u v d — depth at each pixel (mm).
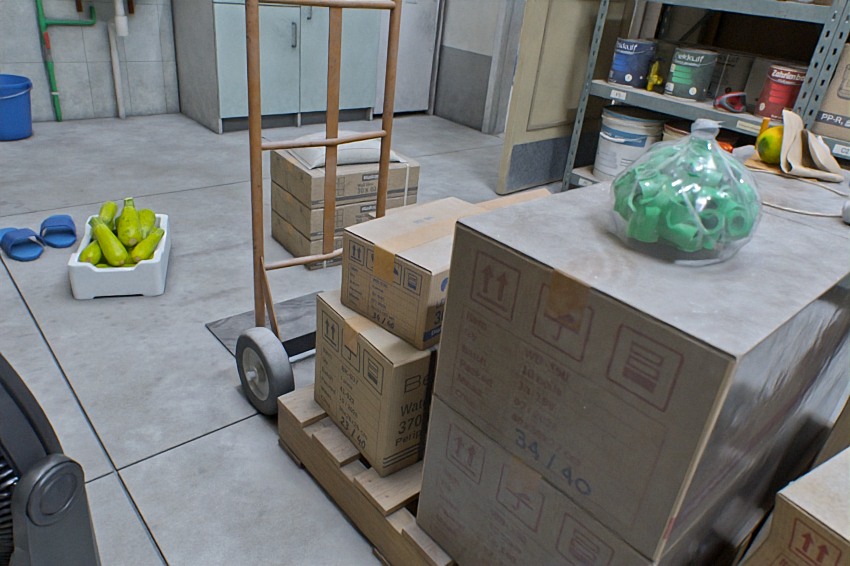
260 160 1250
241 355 1388
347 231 1050
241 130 3480
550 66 2776
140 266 1738
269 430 1342
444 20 4075
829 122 2093
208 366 1522
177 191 2554
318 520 1142
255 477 1219
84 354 1514
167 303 1763
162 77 3546
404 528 993
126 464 1216
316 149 1970
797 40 2651
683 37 2894
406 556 1004
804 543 637
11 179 2478
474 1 3845
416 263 959
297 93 3550
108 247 1734
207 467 1229
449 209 1189
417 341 1007
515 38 3813
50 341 1547
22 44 3047
